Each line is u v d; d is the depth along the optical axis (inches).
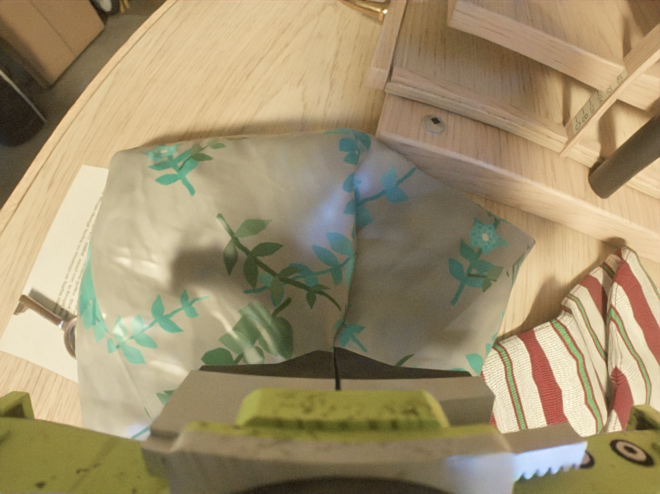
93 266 5.75
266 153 6.35
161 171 6.15
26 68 50.02
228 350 6.22
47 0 50.23
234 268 5.99
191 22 10.59
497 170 7.56
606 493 2.18
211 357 6.19
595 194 7.64
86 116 8.67
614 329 6.65
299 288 5.86
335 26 10.86
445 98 7.72
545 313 7.55
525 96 8.18
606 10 6.44
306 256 6.30
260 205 6.20
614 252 8.03
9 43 46.67
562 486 2.27
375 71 7.52
